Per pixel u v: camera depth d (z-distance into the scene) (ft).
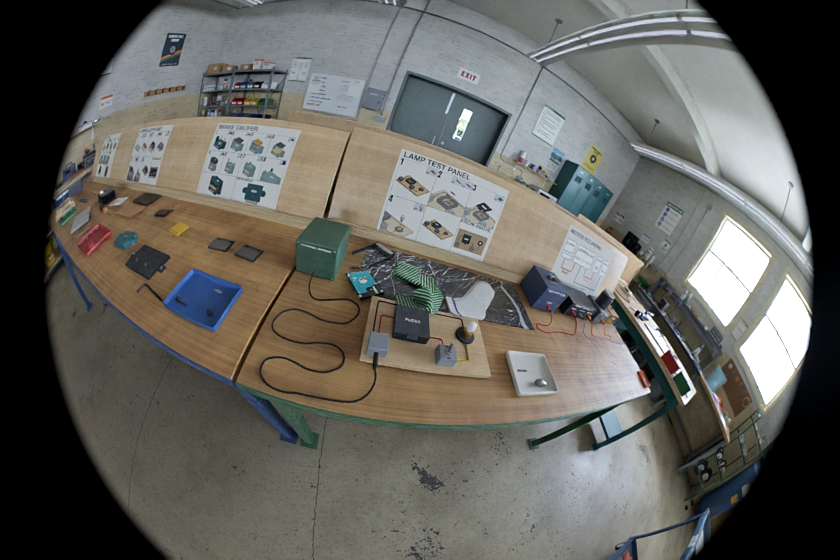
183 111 5.047
